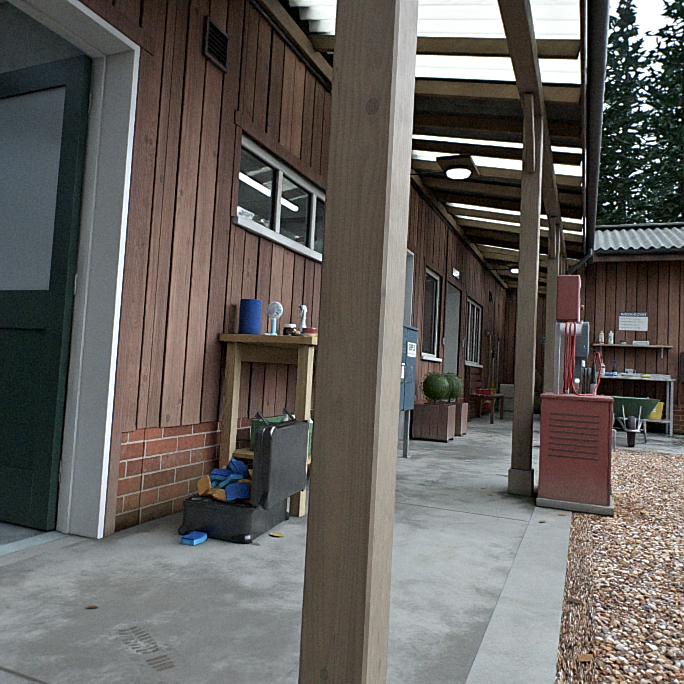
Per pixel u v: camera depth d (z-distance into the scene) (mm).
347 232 996
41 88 2644
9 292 2626
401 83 1016
